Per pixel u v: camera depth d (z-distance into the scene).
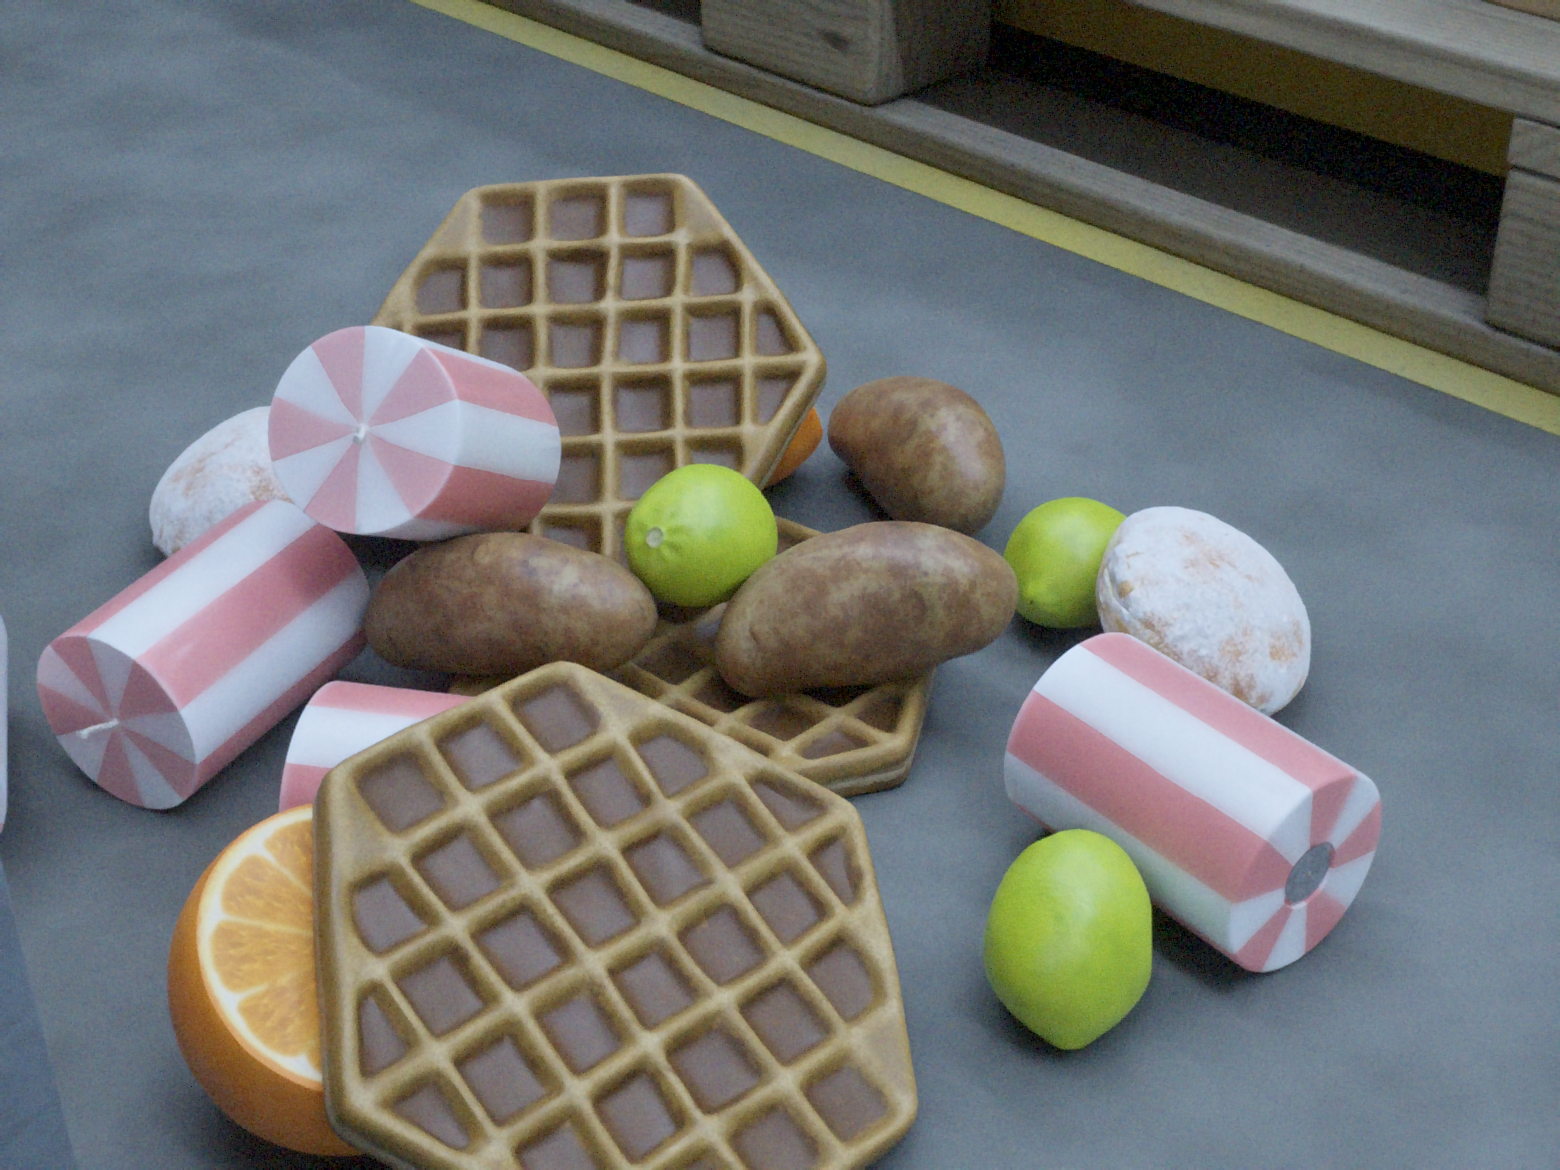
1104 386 1.050
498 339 0.901
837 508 0.963
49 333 1.113
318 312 1.128
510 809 0.667
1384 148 1.282
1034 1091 0.679
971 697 0.847
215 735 0.774
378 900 0.634
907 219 1.211
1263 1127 0.665
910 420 0.913
